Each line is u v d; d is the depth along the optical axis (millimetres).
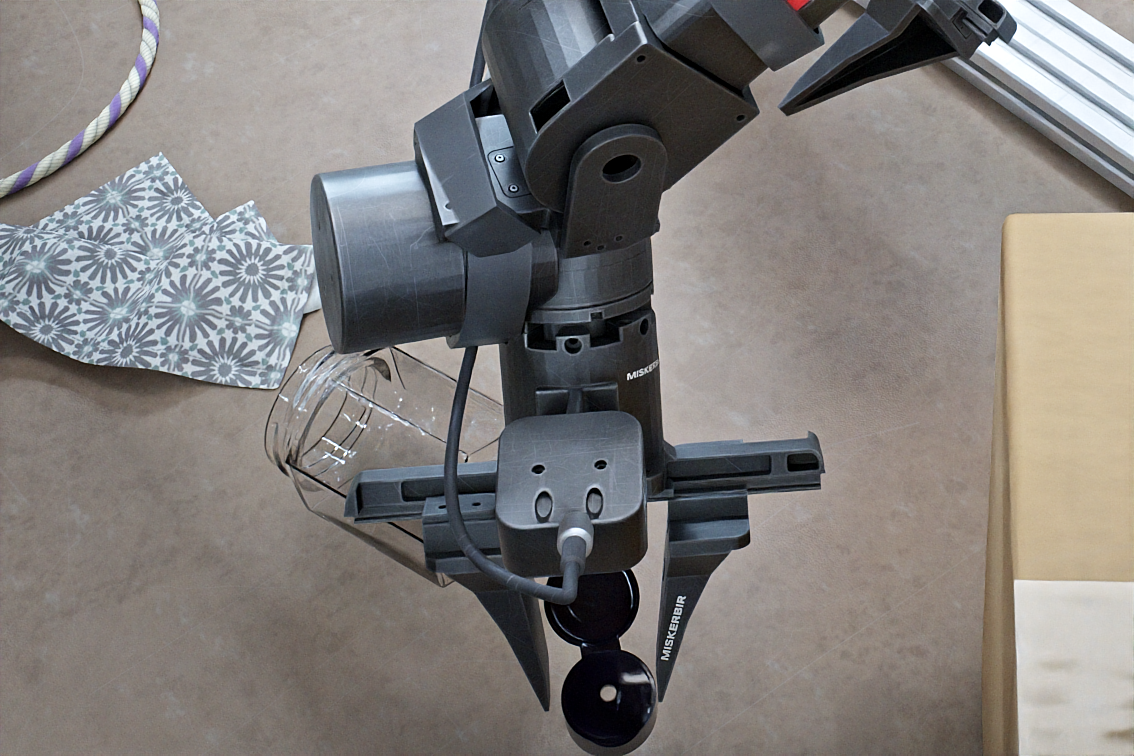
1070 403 557
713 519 716
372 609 852
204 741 815
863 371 925
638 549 632
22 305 949
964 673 822
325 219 660
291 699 826
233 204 1009
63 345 942
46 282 959
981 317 943
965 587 848
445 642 841
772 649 833
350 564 868
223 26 1096
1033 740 492
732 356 934
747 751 803
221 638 846
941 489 881
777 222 987
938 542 863
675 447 747
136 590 863
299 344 948
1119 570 521
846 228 983
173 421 921
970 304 949
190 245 953
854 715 812
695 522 714
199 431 917
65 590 864
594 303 685
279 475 899
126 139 1042
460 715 818
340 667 835
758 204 995
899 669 824
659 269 970
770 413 912
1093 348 569
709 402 917
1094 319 575
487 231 653
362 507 716
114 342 938
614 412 655
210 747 813
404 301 656
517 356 694
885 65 864
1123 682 500
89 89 1067
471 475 717
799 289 959
